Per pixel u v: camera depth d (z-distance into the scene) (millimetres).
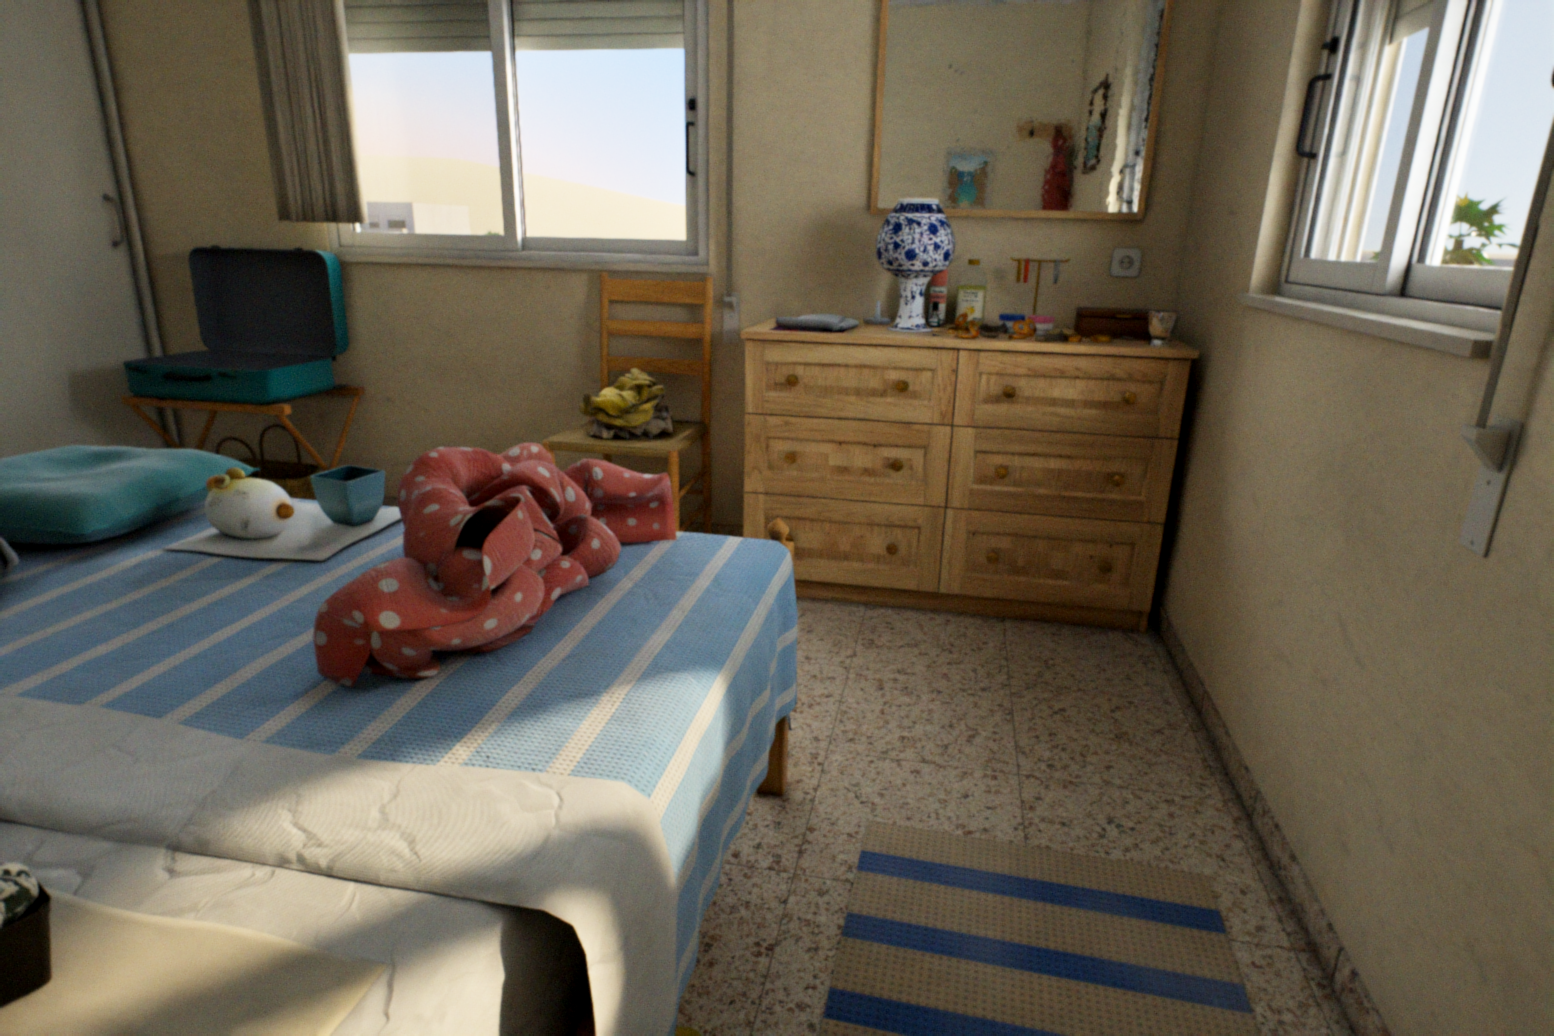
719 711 1111
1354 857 1320
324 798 832
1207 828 1704
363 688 1037
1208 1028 1264
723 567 1437
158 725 945
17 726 941
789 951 1388
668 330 2970
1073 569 2520
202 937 673
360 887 732
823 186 2786
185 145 3159
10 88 2833
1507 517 1028
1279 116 1910
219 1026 599
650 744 942
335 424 3378
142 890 722
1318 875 1432
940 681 2245
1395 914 1196
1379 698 1285
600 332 3004
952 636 2501
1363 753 1319
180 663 1083
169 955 656
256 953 659
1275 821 1616
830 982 1332
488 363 3183
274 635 1162
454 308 3146
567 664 1104
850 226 2806
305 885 732
